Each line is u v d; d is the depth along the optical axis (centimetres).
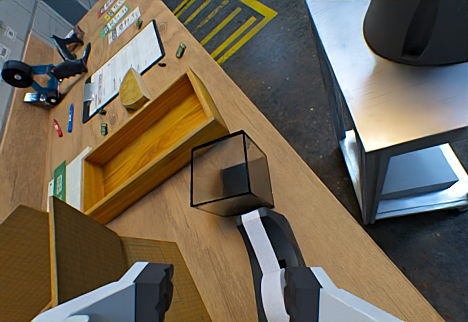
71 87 83.1
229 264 28.8
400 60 36.8
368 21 40.0
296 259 22.1
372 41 39.7
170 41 59.7
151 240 29.8
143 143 45.9
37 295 26.0
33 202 57.6
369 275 21.7
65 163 58.8
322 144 128.2
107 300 6.7
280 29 181.6
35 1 142.8
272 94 159.7
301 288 7.6
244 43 196.7
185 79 41.7
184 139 34.2
